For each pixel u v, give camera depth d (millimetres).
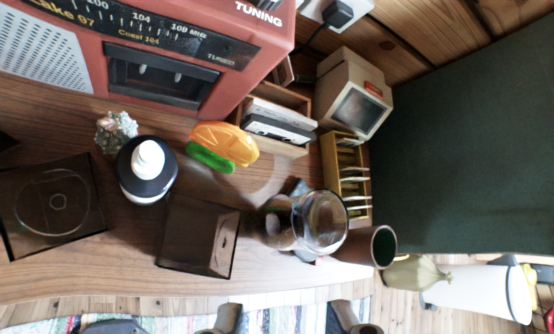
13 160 216
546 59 318
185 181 322
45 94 239
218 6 167
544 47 322
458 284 1530
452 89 450
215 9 166
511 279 1273
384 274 1524
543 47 322
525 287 1343
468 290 1453
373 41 450
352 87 402
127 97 274
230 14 172
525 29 342
